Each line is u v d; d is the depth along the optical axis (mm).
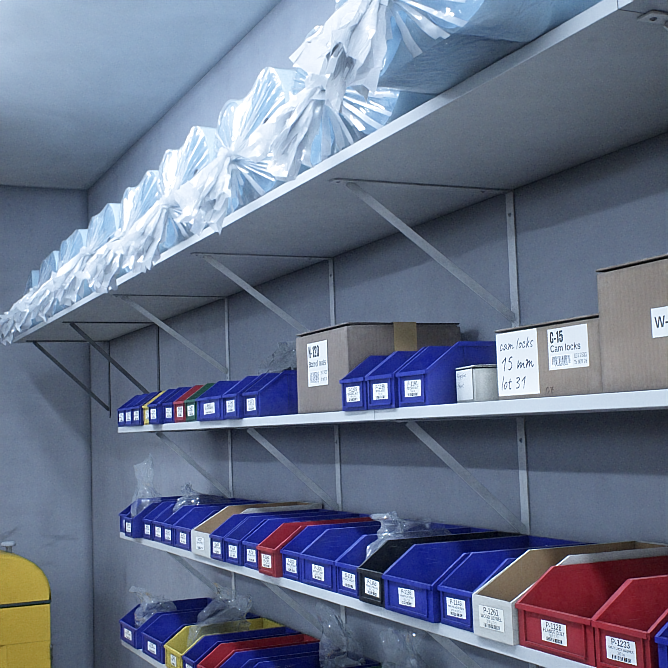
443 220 2314
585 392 1453
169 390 3250
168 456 4155
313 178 1926
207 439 3733
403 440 2469
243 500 3336
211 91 3711
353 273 2707
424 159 1818
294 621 3036
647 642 1288
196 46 3492
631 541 1744
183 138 3999
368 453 2628
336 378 2104
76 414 5342
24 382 5256
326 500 2755
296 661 2641
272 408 2452
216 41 3453
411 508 2435
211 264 2690
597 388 1431
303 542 2337
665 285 1299
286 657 2678
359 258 2677
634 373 1347
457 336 2153
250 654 2745
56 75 3726
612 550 1727
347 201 2131
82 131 4415
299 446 3010
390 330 2097
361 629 2658
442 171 1908
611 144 1764
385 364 1958
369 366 2064
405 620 1822
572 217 1915
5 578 4358
